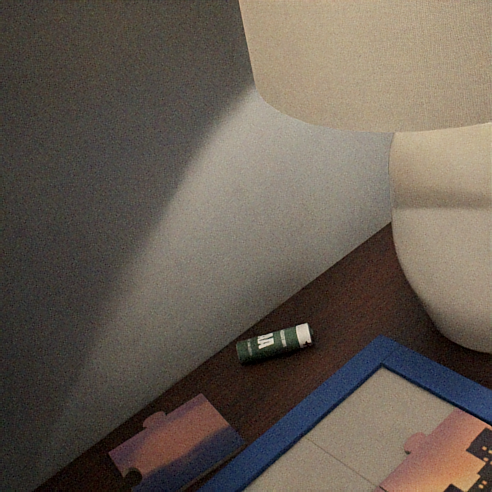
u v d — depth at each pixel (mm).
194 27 537
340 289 607
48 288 501
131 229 533
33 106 474
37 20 466
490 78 359
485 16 349
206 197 568
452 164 459
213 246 580
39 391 510
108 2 493
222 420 511
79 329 521
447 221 469
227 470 469
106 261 525
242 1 425
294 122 610
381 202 690
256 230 604
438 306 504
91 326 526
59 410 522
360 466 457
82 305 519
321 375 532
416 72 362
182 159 549
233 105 569
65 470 506
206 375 555
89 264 517
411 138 480
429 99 366
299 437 482
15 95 466
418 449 456
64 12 476
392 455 459
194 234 567
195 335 584
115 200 521
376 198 685
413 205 482
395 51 361
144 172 531
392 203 510
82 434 536
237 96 570
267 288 622
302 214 632
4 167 469
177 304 568
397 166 490
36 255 492
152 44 518
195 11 535
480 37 353
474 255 469
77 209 504
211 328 592
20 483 513
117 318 538
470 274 475
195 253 571
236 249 595
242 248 598
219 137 566
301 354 554
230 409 522
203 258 576
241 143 580
